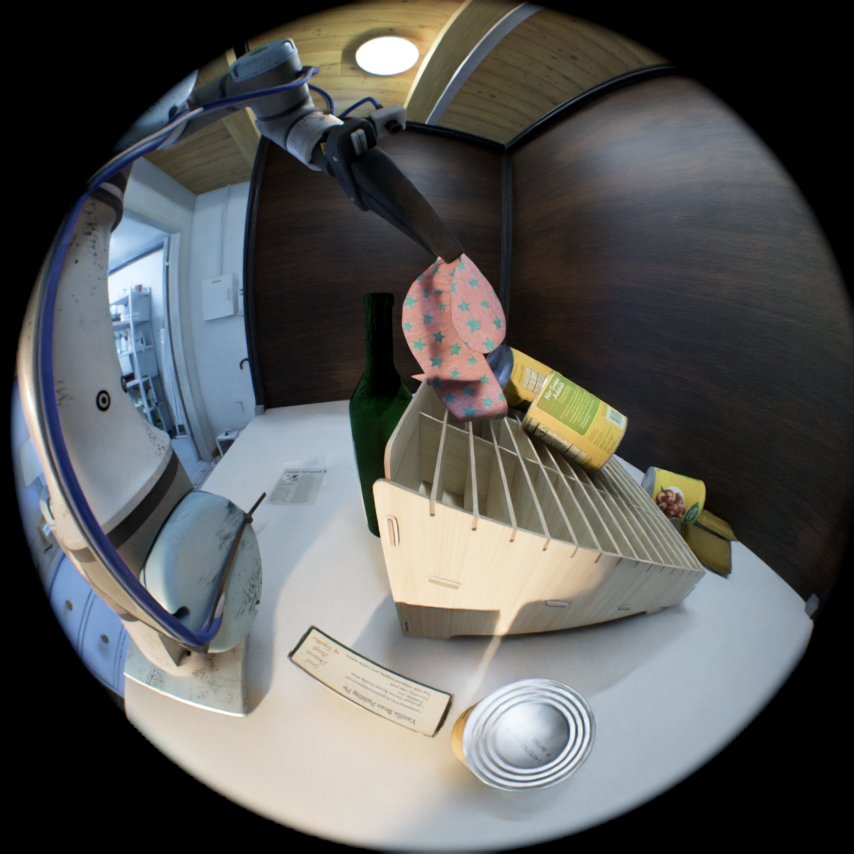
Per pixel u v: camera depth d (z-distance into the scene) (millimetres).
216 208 1055
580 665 152
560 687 86
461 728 78
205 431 1661
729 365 252
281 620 188
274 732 75
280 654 152
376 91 523
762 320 167
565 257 582
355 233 646
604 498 230
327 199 562
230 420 1822
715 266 223
